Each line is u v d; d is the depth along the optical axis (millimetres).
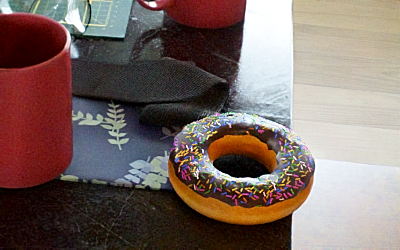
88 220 607
